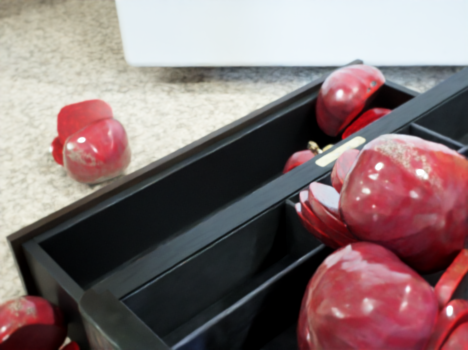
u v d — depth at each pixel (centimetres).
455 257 33.8
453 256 33.6
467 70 57.3
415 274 29.9
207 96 86.7
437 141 50.0
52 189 72.5
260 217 43.8
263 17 79.2
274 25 79.6
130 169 74.5
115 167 70.1
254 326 39.4
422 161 32.4
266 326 40.2
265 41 80.9
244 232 43.3
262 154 65.4
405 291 28.8
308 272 40.8
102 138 68.9
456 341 30.1
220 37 81.4
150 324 40.9
